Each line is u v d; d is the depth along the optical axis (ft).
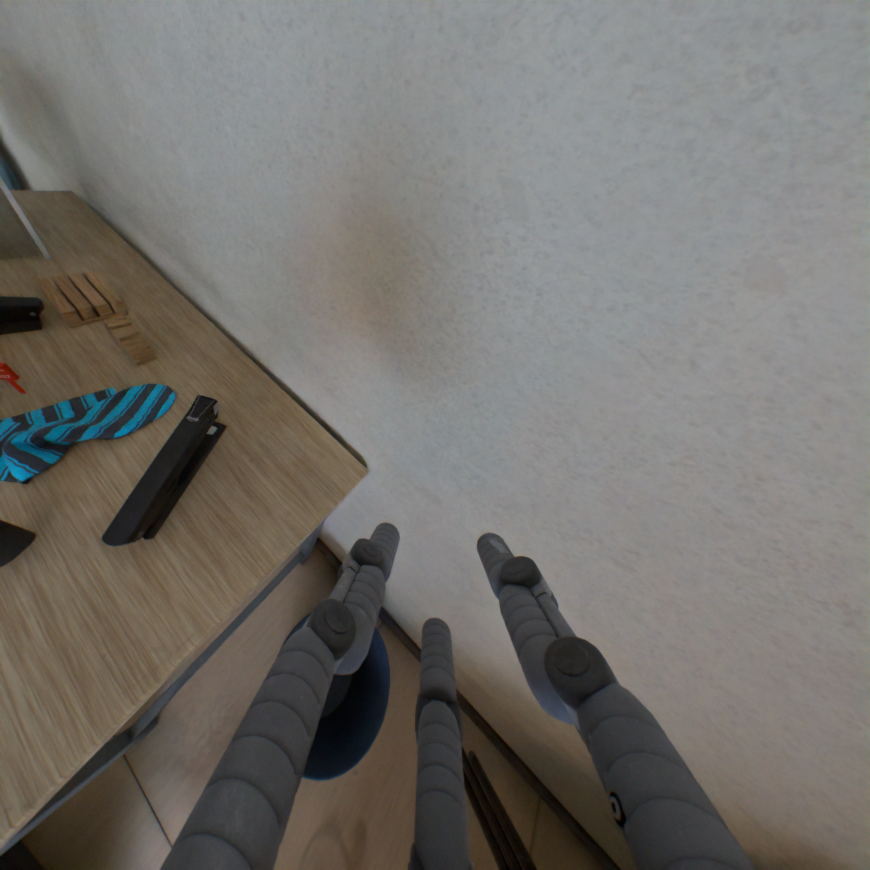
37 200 2.161
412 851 0.253
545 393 0.741
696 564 0.711
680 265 0.485
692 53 0.385
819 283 0.410
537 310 0.657
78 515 1.022
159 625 0.902
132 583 0.947
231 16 0.778
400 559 1.922
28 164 3.115
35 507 1.003
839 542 0.529
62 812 1.871
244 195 1.107
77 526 1.002
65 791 1.256
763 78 0.363
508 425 0.860
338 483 1.373
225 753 0.167
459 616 1.770
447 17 0.516
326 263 1.008
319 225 0.943
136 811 1.945
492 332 0.750
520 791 2.502
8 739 0.705
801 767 0.802
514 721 2.062
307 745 0.183
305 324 1.274
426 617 2.162
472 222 0.653
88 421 1.215
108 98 1.391
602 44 0.427
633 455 0.680
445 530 1.380
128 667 0.830
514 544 1.110
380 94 0.644
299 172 0.890
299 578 3.055
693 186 0.437
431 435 1.104
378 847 2.119
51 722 0.737
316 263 1.040
